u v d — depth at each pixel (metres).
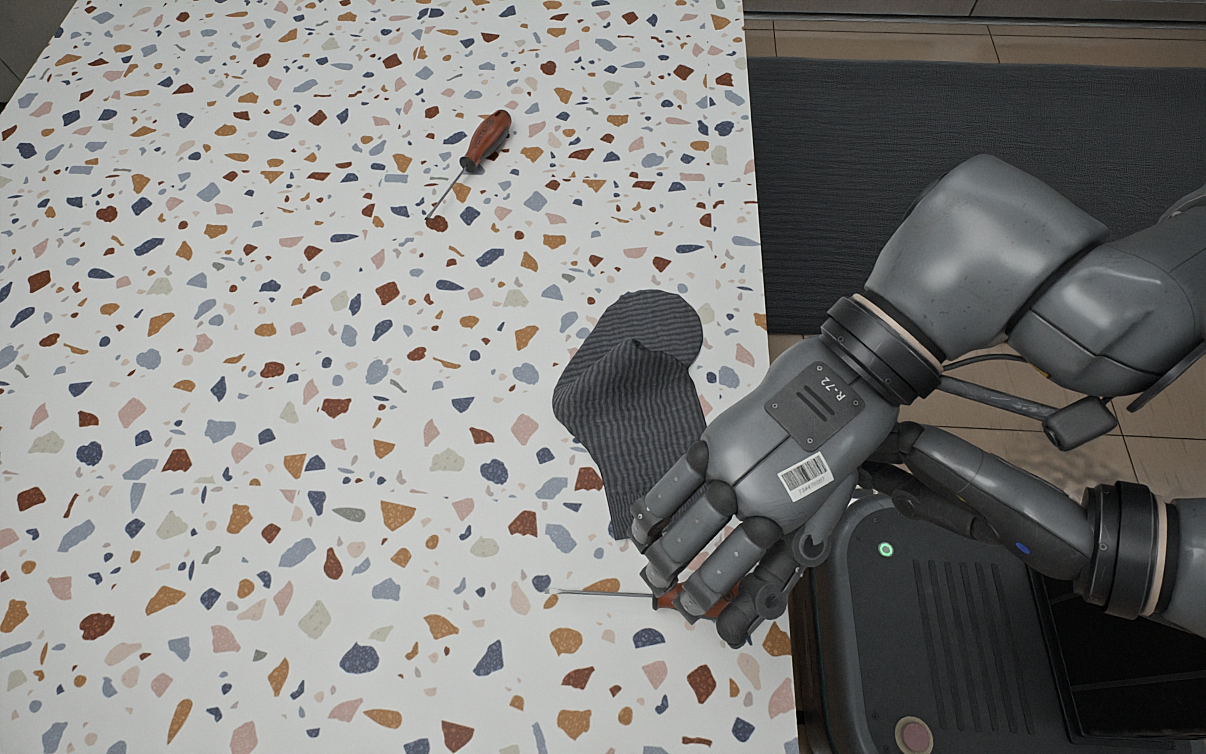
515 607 0.470
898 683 0.916
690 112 0.699
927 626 0.948
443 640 0.460
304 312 0.590
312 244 0.625
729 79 0.722
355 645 0.460
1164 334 0.288
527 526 0.497
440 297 0.595
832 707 0.949
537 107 0.706
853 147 1.723
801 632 1.118
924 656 0.931
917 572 0.983
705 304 0.586
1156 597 0.318
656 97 0.711
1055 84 1.818
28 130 0.704
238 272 0.611
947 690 0.911
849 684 0.920
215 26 0.780
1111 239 1.571
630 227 0.628
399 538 0.494
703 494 0.352
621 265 0.608
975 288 0.317
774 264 1.553
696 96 0.710
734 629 0.338
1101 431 0.323
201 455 0.528
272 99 0.719
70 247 0.629
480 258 0.614
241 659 0.457
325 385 0.555
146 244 0.629
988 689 0.909
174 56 0.756
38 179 0.670
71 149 0.689
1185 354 0.293
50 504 0.511
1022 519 0.340
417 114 0.705
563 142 0.682
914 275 0.330
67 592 0.480
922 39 1.924
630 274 0.603
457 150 0.679
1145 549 0.316
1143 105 1.777
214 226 0.638
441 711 0.440
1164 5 1.890
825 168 1.691
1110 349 0.295
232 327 0.583
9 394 0.556
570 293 0.594
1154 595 0.319
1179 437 1.341
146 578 0.484
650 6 0.783
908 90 1.819
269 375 0.560
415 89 0.723
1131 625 0.793
